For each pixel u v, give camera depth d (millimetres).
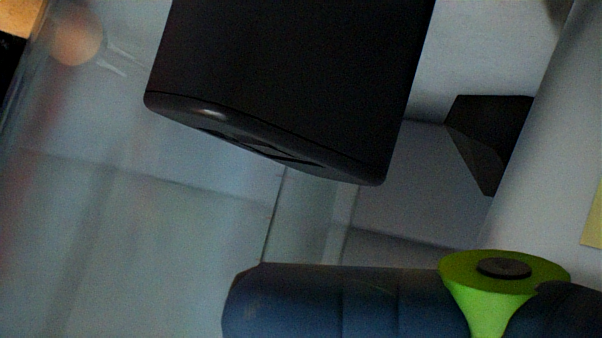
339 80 376
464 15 476
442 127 682
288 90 366
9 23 607
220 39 359
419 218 676
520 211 367
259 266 178
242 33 359
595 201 355
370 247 698
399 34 389
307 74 370
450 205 669
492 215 376
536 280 174
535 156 371
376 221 688
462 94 603
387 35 386
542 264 179
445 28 501
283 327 172
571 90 371
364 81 382
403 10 389
